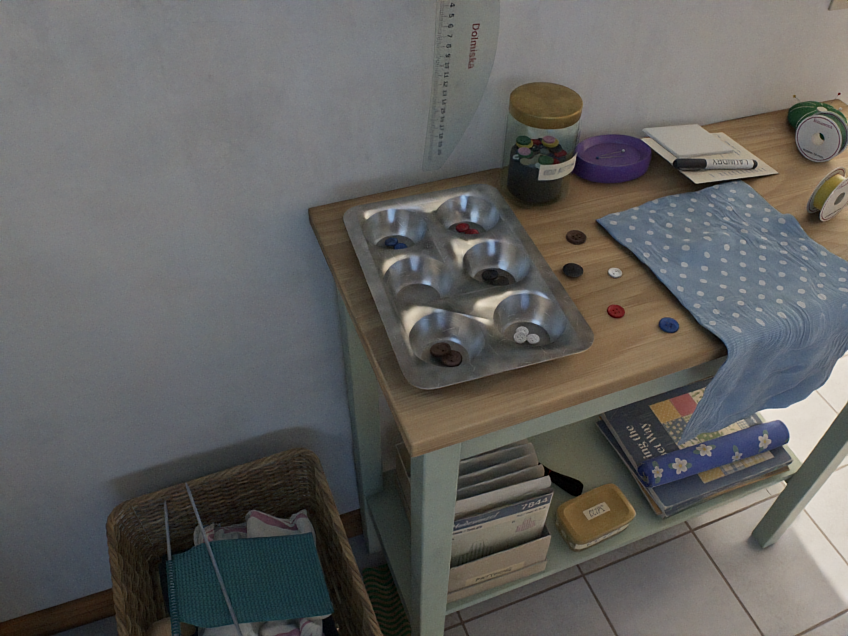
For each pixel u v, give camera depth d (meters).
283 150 0.751
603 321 0.688
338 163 0.788
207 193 0.752
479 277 0.728
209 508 1.046
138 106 0.660
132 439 0.972
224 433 1.036
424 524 0.739
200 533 0.935
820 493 1.453
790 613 1.275
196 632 0.957
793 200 0.834
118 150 0.682
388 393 0.624
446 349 0.647
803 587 1.310
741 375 0.716
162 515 1.015
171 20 0.618
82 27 0.594
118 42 0.613
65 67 0.611
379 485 1.186
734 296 0.703
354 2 0.668
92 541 1.100
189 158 0.716
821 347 0.719
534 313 0.681
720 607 1.284
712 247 0.750
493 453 0.970
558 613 1.276
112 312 0.812
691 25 0.833
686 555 1.357
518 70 0.789
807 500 1.246
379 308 0.657
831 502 1.438
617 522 1.116
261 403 1.020
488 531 0.984
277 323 0.922
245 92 0.690
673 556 1.355
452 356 0.652
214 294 0.850
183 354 0.899
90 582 1.177
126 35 0.612
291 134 0.741
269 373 0.983
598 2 0.765
